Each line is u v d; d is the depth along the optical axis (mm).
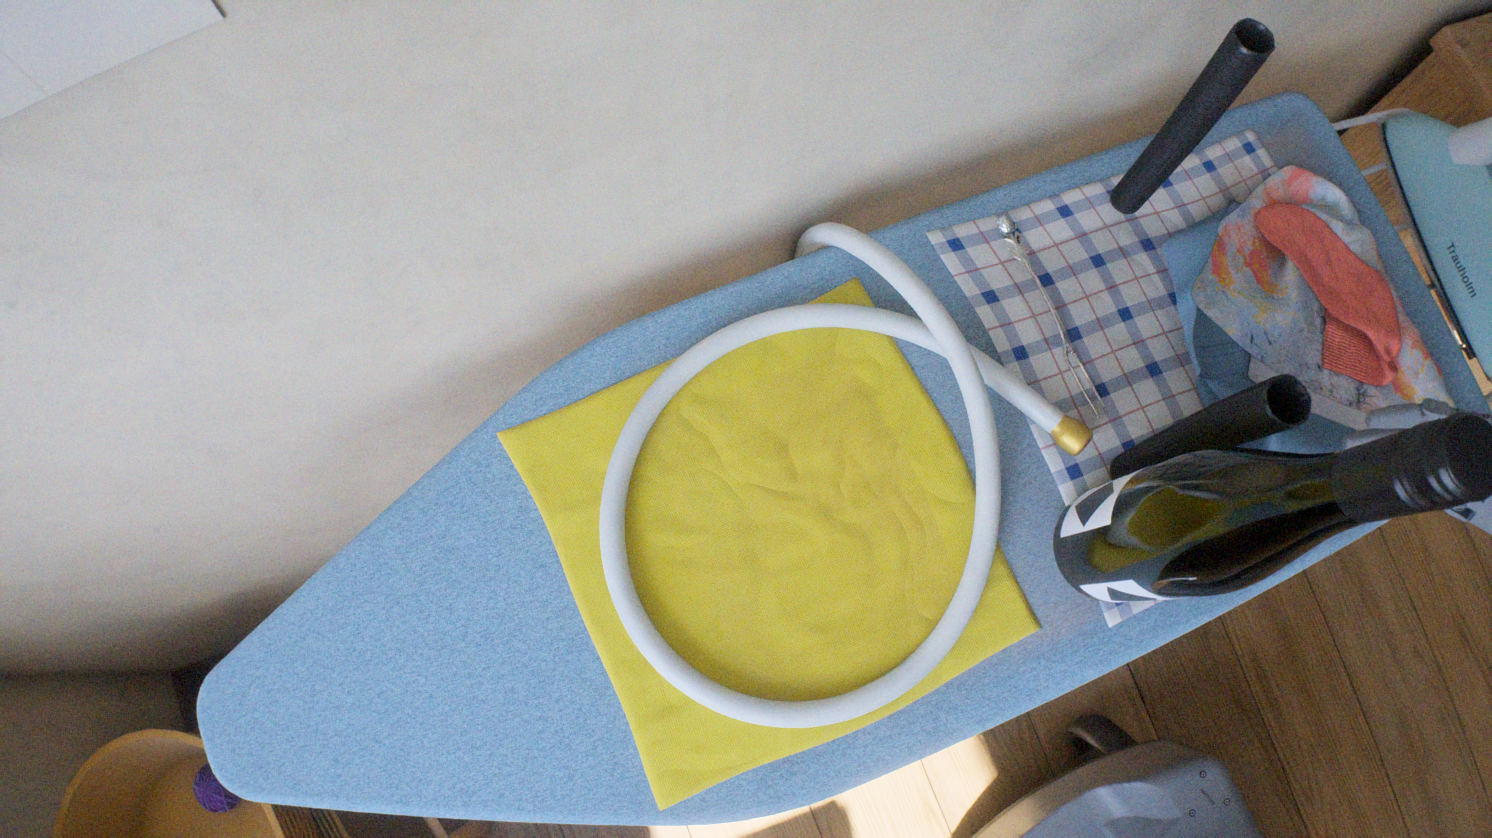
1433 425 240
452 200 445
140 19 256
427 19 320
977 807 1301
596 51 380
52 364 414
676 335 591
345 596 551
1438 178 588
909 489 563
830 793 519
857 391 579
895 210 689
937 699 530
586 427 576
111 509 619
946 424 573
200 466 619
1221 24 572
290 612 549
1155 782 957
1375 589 1366
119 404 484
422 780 522
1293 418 380
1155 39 561
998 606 543
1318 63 709
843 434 572
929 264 601
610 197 507
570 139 436
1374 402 566
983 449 541
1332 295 582
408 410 687
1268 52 419
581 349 592
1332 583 1372
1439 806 1266
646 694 533
